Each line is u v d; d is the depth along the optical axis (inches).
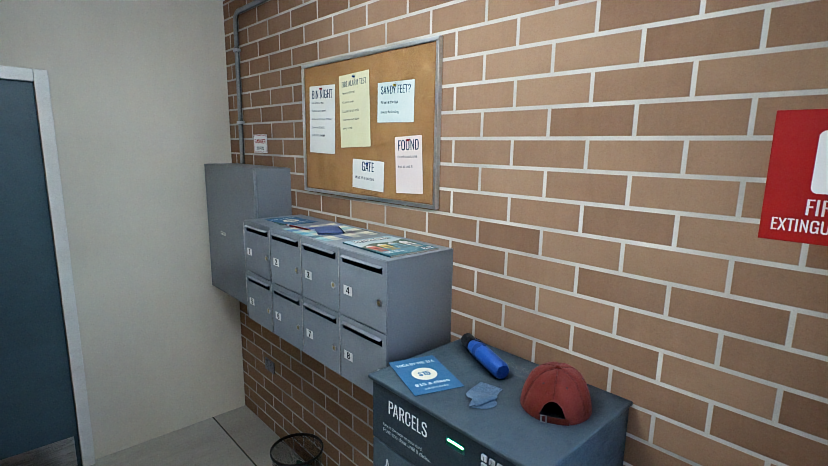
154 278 108.90
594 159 48.96
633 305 47.73
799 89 36.38
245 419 122.49
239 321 124.50
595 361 51.50
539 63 52.30
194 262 114.45
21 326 92.70
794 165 37.07
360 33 74.52
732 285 41.17
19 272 91.27
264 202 93.13
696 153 42.03
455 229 64.44
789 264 38.08
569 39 49.45
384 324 59.03
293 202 96.52
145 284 107.79
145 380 110.82
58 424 99.31
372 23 72.13
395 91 69.35
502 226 58.58
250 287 88.08
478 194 60.79
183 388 117.12
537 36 52.10
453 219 64.50
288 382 107.86
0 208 88.02
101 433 106.16
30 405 95.55
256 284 85.95
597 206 49.31
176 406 116.60
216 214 107.13
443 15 61.63
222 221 104.96
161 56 103.26
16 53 87.24
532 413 45.69
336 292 66.37
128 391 108.68
